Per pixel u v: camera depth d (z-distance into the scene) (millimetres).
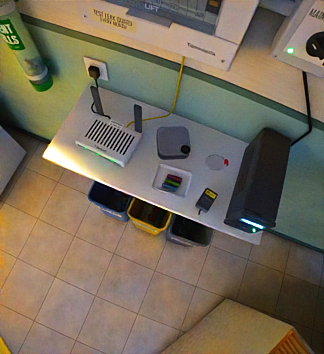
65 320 1413
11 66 972
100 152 760
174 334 1436
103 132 782
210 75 639
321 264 1652
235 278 1581
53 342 1365
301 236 1523
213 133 855
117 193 1647
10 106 1404
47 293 1457
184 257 1606
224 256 1627
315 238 1455
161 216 1626
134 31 480
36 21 680
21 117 1508
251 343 895
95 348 1374
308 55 410
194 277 1566
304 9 350
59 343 1366
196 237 1521
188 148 785
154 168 793
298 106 610
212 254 1626
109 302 1472
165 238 1639
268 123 718
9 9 594
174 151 780
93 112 842
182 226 1605
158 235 1642
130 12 418
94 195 1320
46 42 753
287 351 769
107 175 772
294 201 1114
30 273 1487
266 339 855
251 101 666
